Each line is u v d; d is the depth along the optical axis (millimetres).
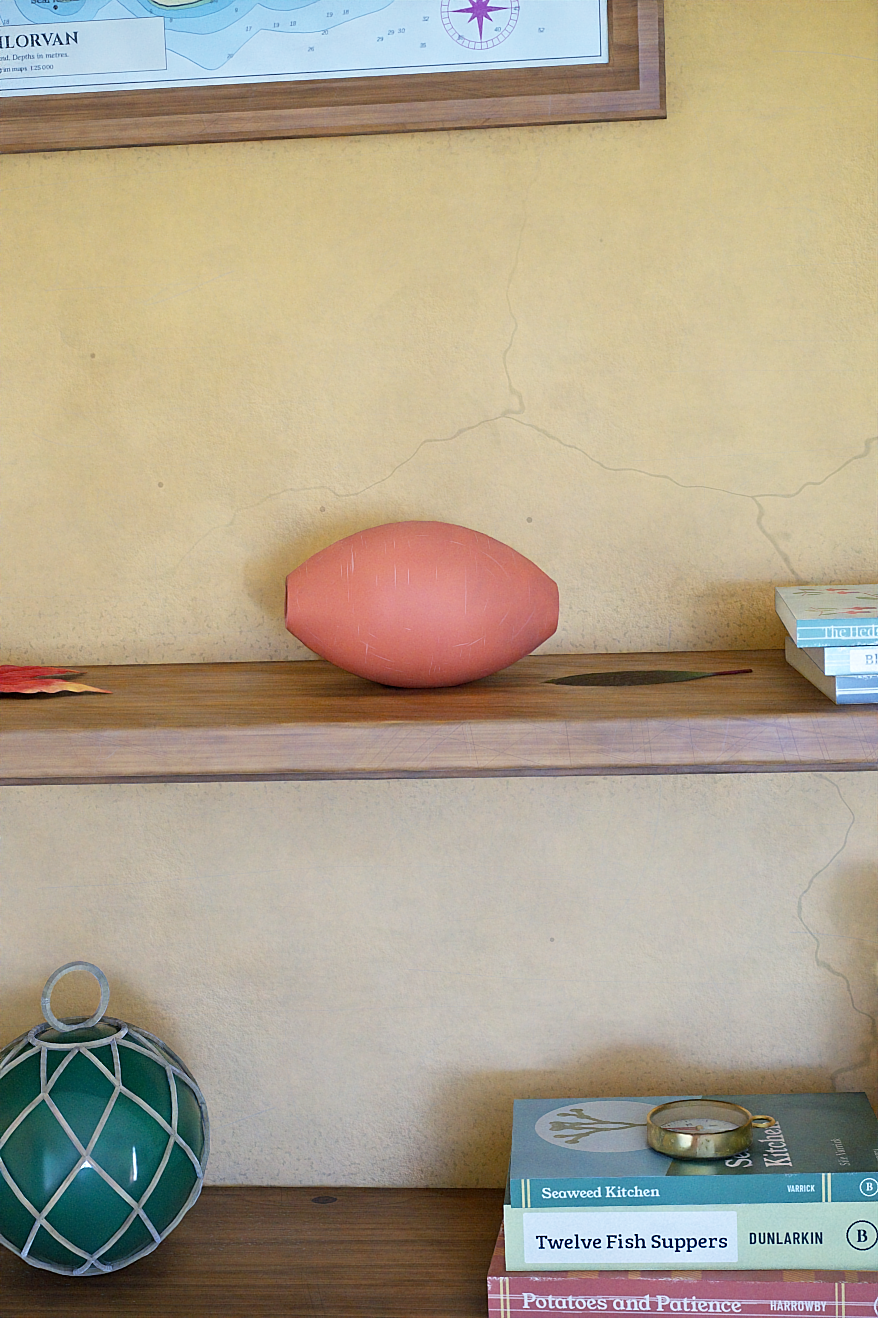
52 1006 1175
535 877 1134
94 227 1117
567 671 1045
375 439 1114
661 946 1131
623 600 1110
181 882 1157
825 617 914
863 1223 976
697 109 1075
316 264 1106
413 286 1102
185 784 1150
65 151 1114
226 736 916
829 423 1087
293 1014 1159
